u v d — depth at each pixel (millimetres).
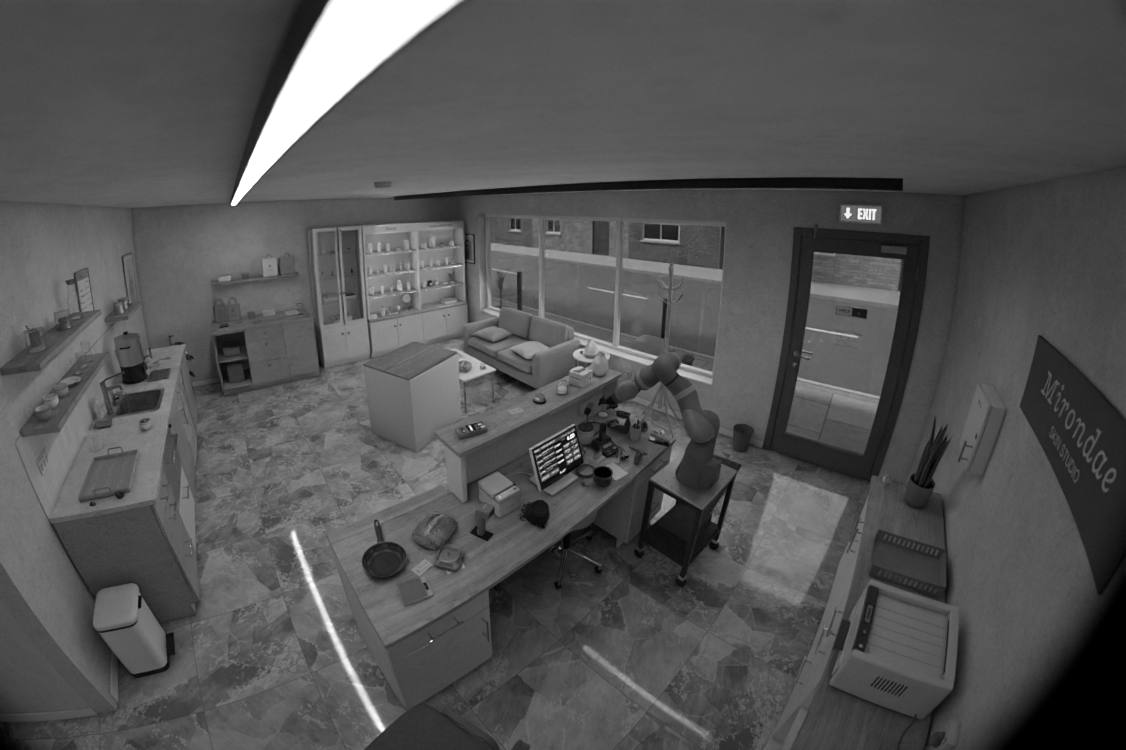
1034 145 390
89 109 357
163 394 2415
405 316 5964
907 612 666
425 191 3941
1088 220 439
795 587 1635
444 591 1304
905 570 929
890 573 950
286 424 3713
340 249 5229
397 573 1381
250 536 2155
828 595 1499
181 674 1053
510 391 4678
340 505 2621
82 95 308
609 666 1405
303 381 4784
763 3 233
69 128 408
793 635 1332
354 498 2718
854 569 1062
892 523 1196
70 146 509
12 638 483
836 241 2592
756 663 1243
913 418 2098
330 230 5112
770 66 355
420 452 3405
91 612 988
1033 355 704
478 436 1955
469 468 2016
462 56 378
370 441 3541
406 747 789
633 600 1804
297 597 1747
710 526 2085
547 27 311
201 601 1538
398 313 5929
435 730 859
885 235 2276
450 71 423
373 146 939
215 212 4398
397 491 2845
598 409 2779
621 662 1419
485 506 1608
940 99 335
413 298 6327
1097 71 117
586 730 1079
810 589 1585
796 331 2891
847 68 319
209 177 1352
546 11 281
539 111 626
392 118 647
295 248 5147
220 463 2904
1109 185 335
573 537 2364
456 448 1844
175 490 1847
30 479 965
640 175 1979
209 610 1496
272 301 4986
